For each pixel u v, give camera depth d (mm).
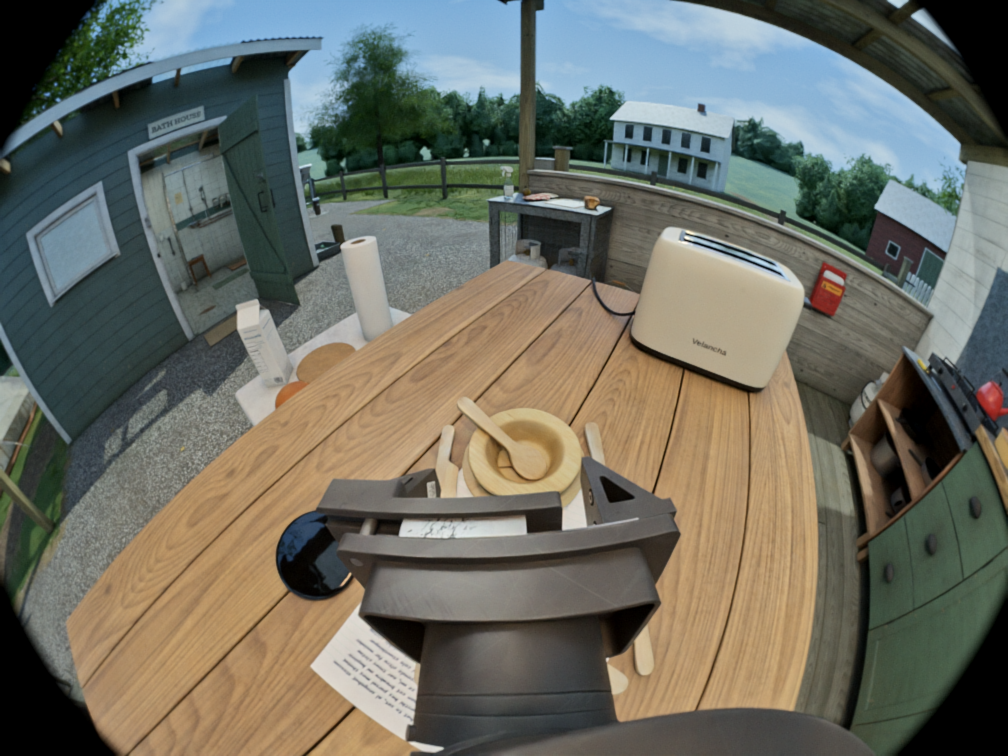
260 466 309
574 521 280
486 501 95
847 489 975
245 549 222
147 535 185
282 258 2213
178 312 1947
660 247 401
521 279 716
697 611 193
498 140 44997
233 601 174
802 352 1598
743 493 283
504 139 44947
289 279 2326
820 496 998
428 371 458
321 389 424
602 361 477
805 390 1623
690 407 397
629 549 75
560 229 2225
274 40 1233
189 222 3180
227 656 126
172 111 1016
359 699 136
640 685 150
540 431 338
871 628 326
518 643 56
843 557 712
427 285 2733
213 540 220
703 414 385
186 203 2976
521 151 1999
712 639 168
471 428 375
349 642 176
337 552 78
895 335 1016
